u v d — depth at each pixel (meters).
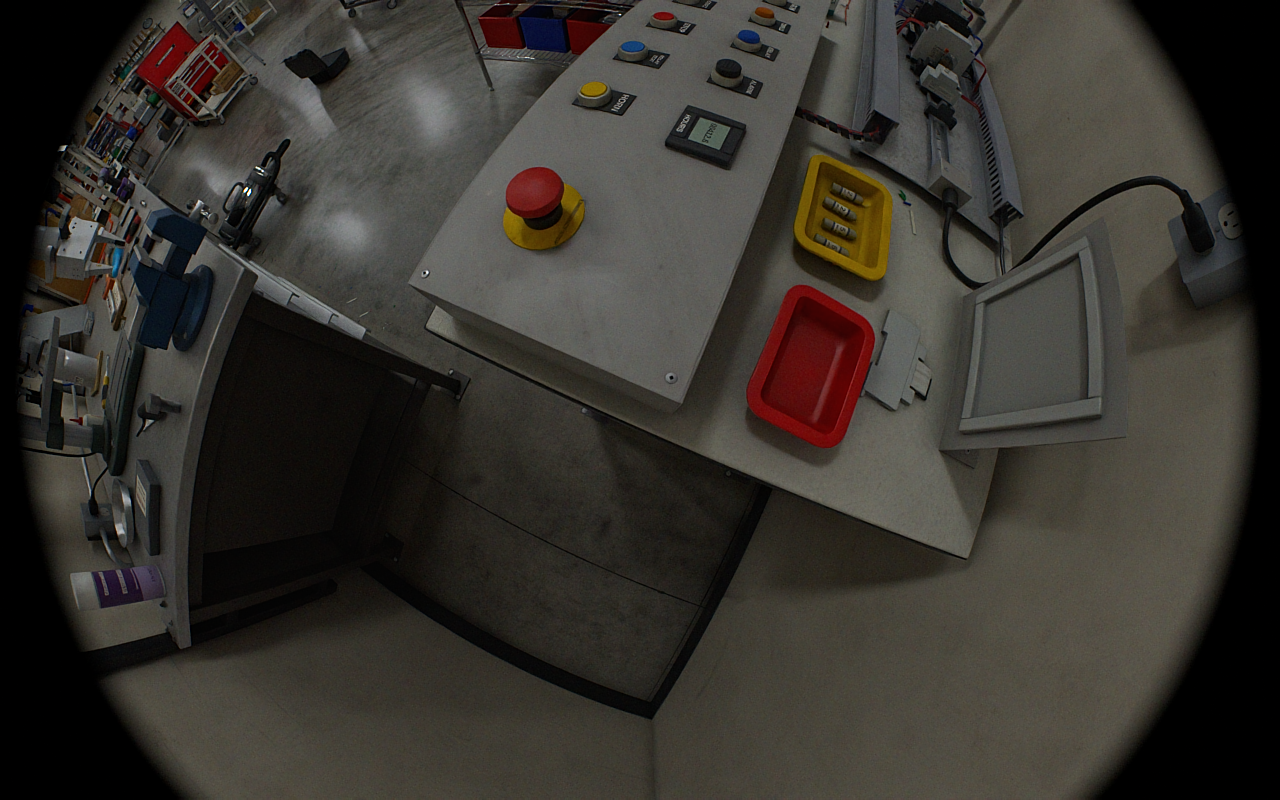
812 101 0.368
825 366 0.304
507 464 1.175
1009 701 0.146
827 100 0.370
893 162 0.334
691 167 0.256
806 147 0.352
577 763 0.634
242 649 0.384
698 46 0.287
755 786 0.366
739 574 0.979
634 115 0.266
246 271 0.346
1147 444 0.118
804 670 0.479
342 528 0.938
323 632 0.629
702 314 0.235
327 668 0.531
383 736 0.451
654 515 1.146
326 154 1.461
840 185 0.335
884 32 0.340
